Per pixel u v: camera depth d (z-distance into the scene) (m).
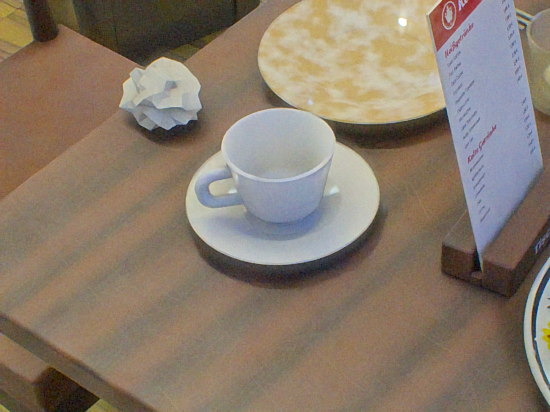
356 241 1.054
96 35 2.355
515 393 0.941
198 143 1.145
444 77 0.920
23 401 1.394
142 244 1.064
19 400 1.398
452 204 1.077
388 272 1.029
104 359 0.983
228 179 1.091
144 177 1.119
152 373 0.972
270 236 1.050
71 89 1.673
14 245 1.071
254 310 1.009
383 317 0.997
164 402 0.953
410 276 1.025
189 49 2.490
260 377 0.964
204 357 0.980
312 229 1.053
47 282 1.041
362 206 1.058
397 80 1.181
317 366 0.968
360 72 1.191
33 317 1.016
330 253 1.021
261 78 1.202
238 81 1.200
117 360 0.982
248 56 1.225
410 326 0.990
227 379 0.964
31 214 1.095
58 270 1.049
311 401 0.946
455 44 0.925
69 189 1.114
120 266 1.049
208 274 1.038
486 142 0.982
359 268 1.033
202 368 0.973
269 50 1.201
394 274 1.027
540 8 1.253
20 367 1.362
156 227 1.077
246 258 1.024
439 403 0.939
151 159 1.134
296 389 0.955
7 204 1.105
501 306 0.998
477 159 0.975
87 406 1.449
